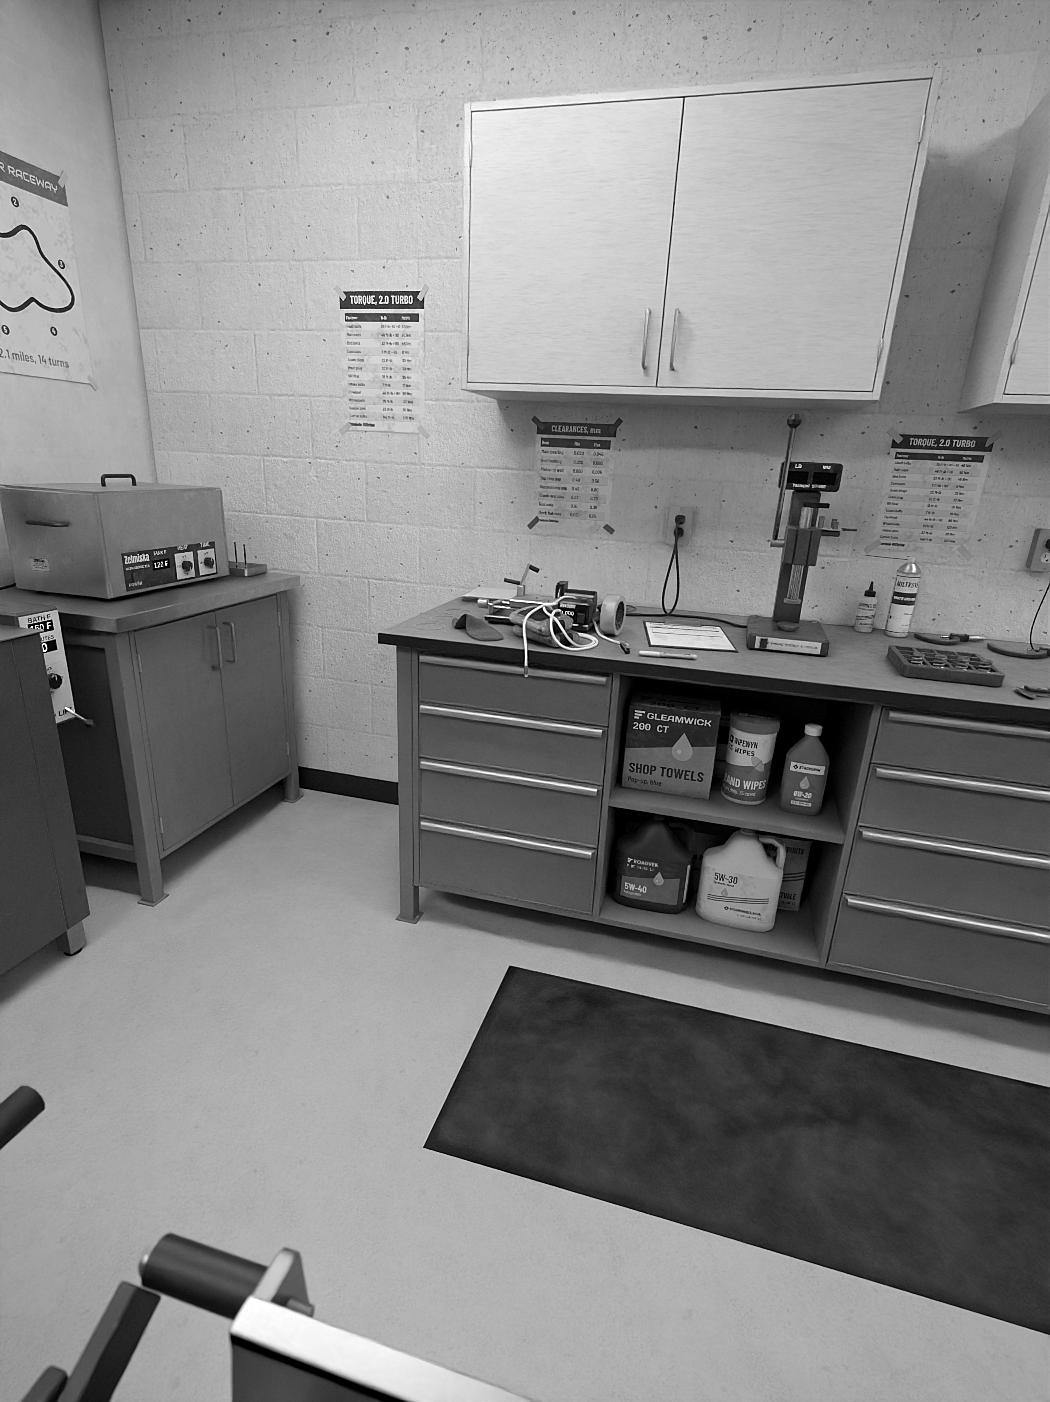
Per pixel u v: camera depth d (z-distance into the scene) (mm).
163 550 2240
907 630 2140
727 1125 1568
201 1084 1618
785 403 1996
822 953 1882
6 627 1758
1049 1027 1918
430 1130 1535
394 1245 1310
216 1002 1857
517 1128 1535
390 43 2131
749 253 1780
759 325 1820
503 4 2030
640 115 1754
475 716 1917
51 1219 1328
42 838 1829
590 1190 1422
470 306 1987
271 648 2644
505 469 2418
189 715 2276
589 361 1950
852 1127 1579
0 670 1664
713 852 2014
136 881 2349
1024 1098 1678
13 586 2215
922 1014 1939
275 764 2765
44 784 1814
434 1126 1542
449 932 2173
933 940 1793
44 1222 1322
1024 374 1709
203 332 2553
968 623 2191
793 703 2345
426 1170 1449
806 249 1747
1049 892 1684
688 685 2418
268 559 2760
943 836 1708
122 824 2231
